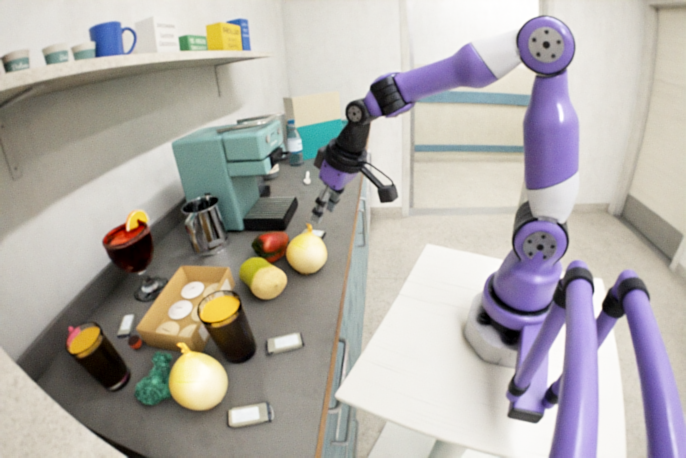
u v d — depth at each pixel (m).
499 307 0.379
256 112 1.626
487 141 3.728
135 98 0.713
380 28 1.971
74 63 0.319
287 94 2.177
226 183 0.750
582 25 1.760
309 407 0.372
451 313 0.502
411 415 0.338
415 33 3.191
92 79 0.471
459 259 0.640
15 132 0.352
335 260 0.696
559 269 0.344
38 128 0.409
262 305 0.567
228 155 0.713
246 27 1.139
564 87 0.258
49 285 0.432
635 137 2.023
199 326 0.460
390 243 2.306
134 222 0.564
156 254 0.734
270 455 0.302
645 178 2.008
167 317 0.522
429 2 3.000
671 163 1.674
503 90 3.400
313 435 0.332
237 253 0.735
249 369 0.430
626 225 2.216
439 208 2.768
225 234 0.753
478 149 3.774
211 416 0.347
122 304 0.549
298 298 0.585
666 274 1.559
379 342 0.458
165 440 0.299
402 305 0.530
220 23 0.912
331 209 0.562
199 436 0.315
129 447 0.274
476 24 3.063
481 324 0.417
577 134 0.269
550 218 0.312
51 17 0.378
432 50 3.268
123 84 0.657
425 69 0.330
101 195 0.609
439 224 2.513
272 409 0.367
